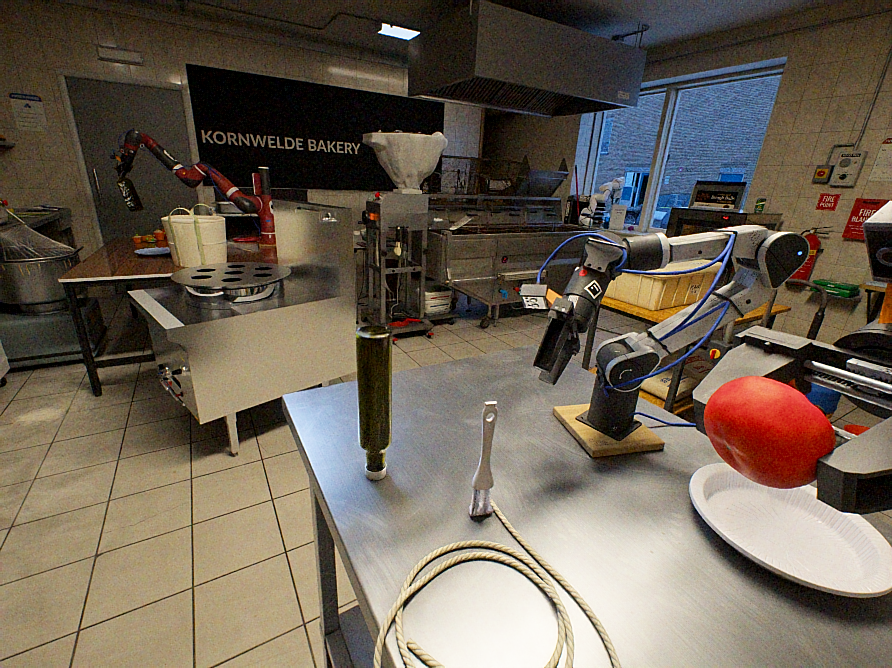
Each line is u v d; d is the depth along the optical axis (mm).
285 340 2002
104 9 3673
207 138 4362
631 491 627
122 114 3987
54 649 1192
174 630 1256
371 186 5398
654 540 542
